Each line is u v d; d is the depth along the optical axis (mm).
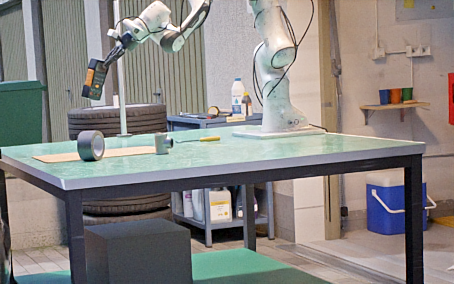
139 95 8926
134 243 3795
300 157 3149
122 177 3000
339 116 5800
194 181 3075
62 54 11686
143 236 3801
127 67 9192
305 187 5825
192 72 7557
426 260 5164
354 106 6027
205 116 5918
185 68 7696
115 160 3426
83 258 3014
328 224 5844
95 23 9667
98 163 3365
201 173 3067
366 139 3545
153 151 3618
